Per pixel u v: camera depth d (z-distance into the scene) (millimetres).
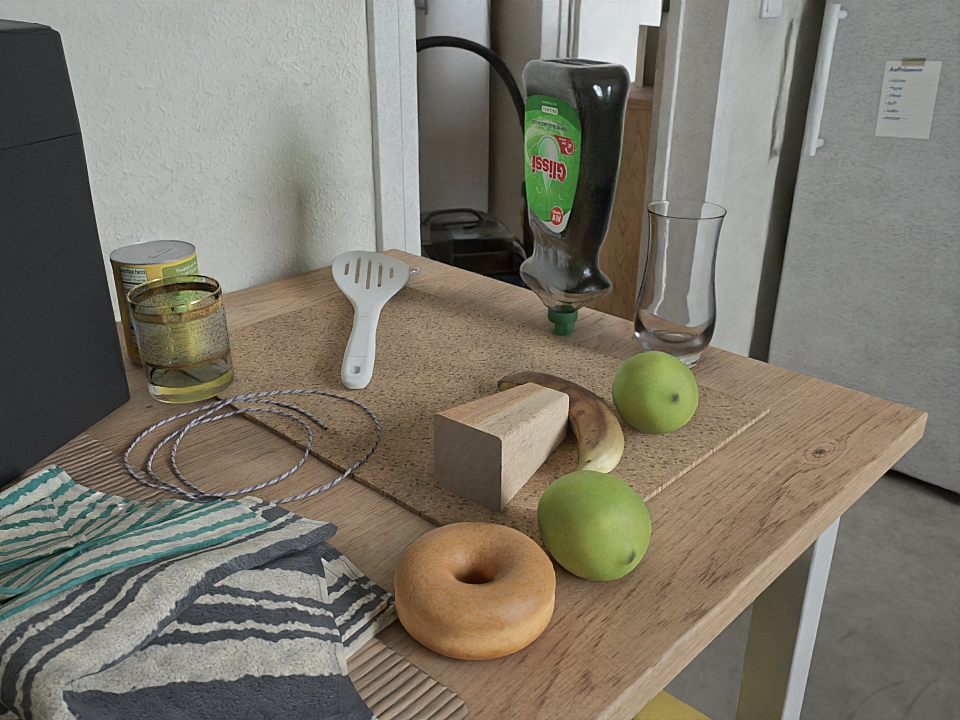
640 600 523
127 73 888
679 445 686
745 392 784
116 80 882
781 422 731
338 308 964
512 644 466
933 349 1875
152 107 916
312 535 523
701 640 513
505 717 440
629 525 510
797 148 2067
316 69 1047
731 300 2049
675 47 1728
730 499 624
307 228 1104
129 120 903
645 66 2164
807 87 2010
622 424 718
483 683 461
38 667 375
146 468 660
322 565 505
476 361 834
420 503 610
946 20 1682
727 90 1729
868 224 1893
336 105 1082
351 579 512
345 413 734
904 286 1878
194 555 469
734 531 588
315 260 1128
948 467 1927
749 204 1972
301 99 1044
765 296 2182
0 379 616
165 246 829
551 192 833
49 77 632
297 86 1034
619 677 466
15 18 802
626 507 512
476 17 3142
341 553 537
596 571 513
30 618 406
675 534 584
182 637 427
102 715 390
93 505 597
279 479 643
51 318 658
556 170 818
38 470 651
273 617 452
